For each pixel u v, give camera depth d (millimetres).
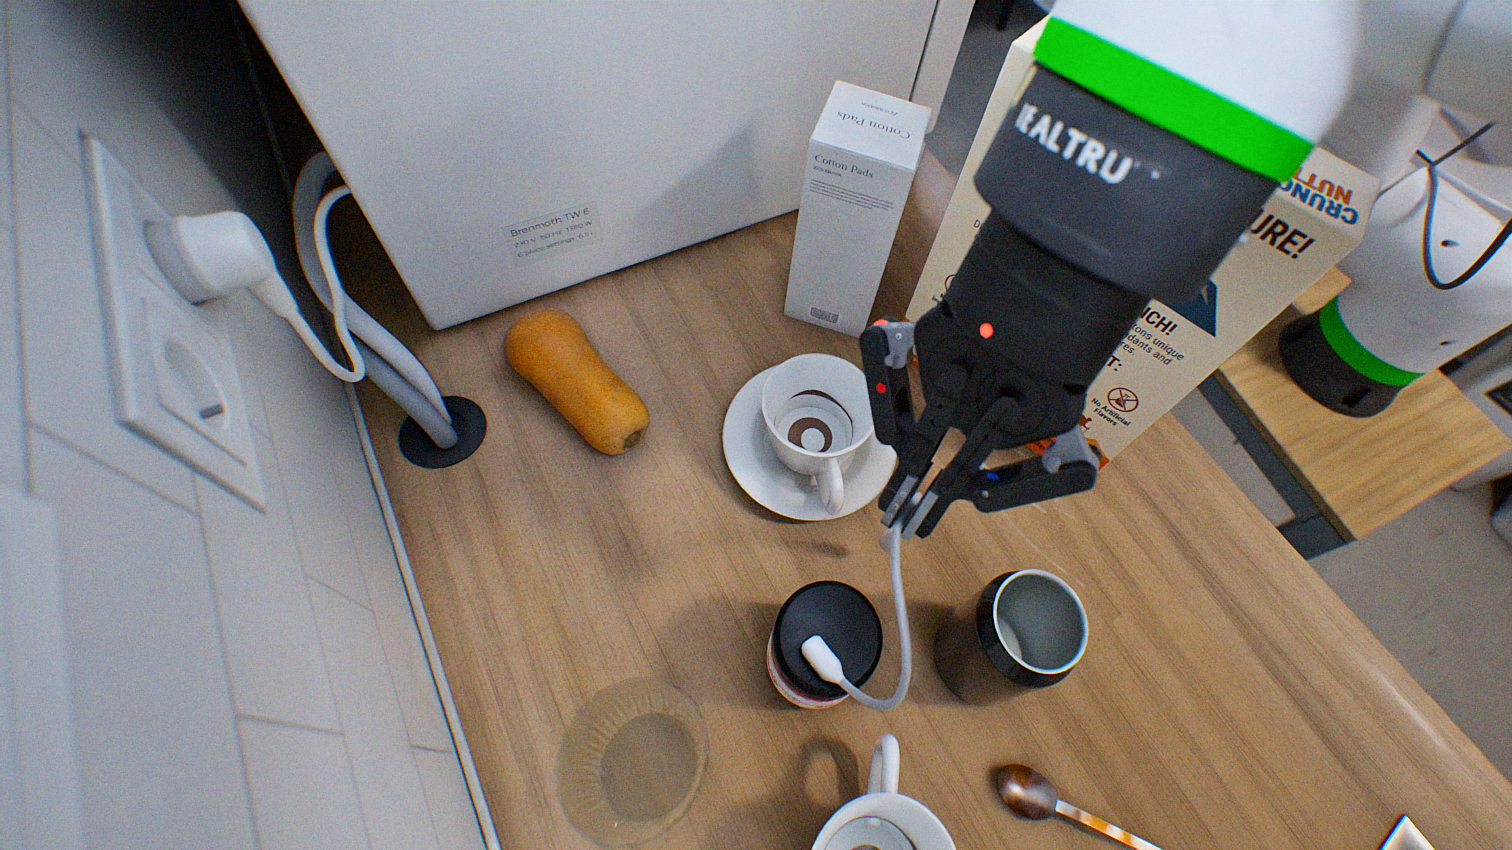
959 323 296
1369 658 525
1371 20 178
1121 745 459
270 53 333
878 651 393
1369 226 741
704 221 607
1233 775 460
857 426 522
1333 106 205
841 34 527
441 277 491
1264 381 861
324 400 442
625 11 415
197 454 249
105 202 266
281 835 206
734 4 454
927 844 375
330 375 482
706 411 548
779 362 586
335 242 576
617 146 491
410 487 474
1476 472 1718
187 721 189
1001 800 428
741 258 644
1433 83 181
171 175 354
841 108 476
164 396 242
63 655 156
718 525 497
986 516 538
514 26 385
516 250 511
